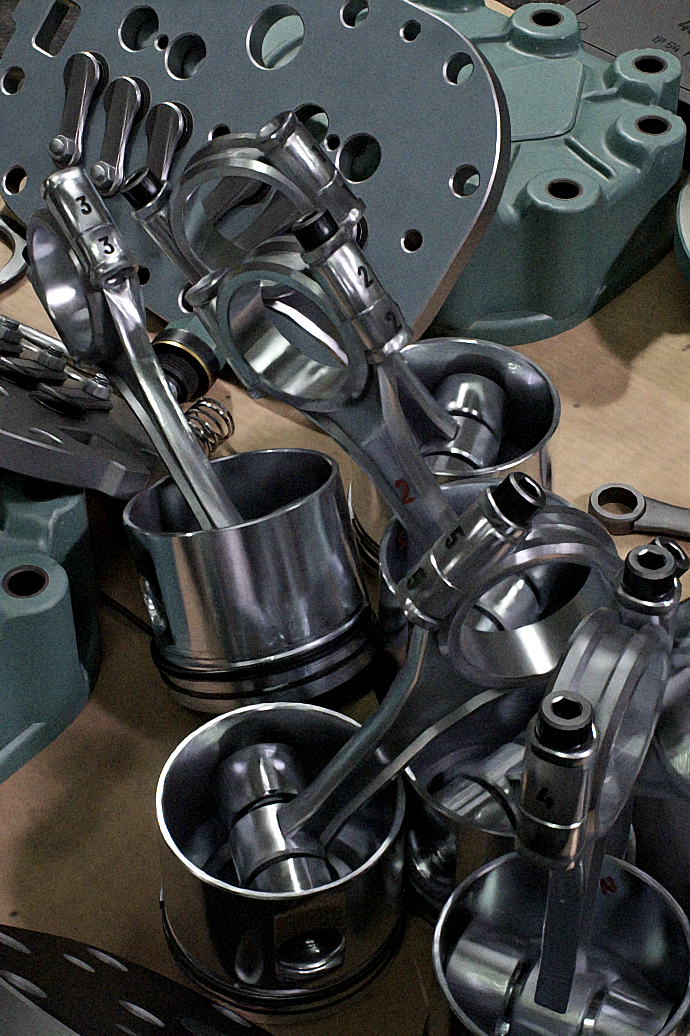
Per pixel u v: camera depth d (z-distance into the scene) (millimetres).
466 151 849
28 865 720
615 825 664
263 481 774
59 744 757
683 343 910
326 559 722
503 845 650
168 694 773
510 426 827
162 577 720
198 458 750
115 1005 575
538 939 672
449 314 896
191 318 876
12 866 720
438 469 759
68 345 792
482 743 727
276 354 730
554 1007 621
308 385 724
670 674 597
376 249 863
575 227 876
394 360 777
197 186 738
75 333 792
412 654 629
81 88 937
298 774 685
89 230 745
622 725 578
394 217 861
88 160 937
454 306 893
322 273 679
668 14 1021
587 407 882
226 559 707
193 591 715
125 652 787
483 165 845
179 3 926
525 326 903
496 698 643
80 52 939
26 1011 522
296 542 712
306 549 715
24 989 544
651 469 855
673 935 632
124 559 821
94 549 825
